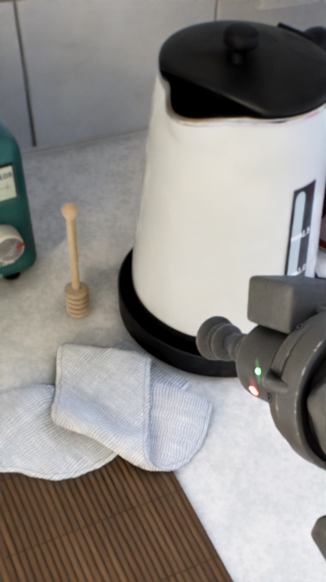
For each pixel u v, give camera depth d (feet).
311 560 1.608
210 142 1.430
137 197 2.328
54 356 1.888
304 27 2.558
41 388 1.771
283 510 1.678
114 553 1.559
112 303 2.027
